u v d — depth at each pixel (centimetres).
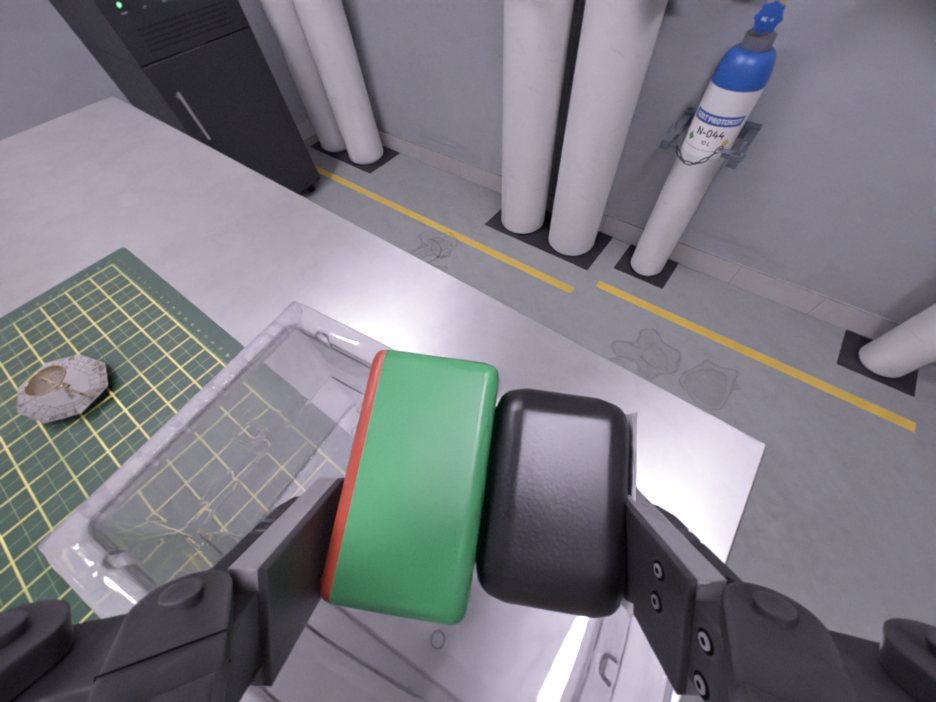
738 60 88.6
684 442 25.4
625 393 27.7
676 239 134.4
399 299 34.3
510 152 138.9
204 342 32.5
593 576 7.5
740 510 22.9
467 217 180.8
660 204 126.5
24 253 41.5
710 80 97.0
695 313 140.6
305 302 34.8
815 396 119.4
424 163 210.1
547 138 133.0
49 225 44.3
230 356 31.5
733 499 23.3
